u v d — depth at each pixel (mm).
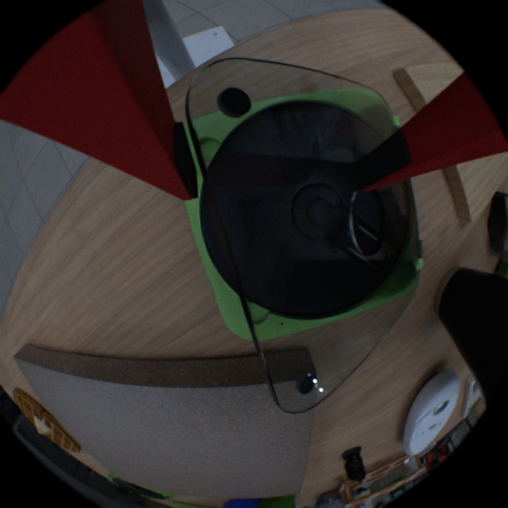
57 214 151
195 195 76
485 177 114
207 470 185
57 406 171
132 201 149
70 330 180
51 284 168
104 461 210
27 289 171
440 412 156
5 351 207
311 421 154
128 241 156
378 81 121
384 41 106
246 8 708
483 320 88
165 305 168
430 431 161
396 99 124
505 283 80
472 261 154
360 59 116
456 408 232
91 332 178
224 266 142
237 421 153
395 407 204
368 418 206
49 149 915
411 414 183
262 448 166
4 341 200
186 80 127
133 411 156
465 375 201
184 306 168
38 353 174
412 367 186
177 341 176
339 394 191
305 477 256
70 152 927
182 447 170
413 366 185
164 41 465
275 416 151
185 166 53
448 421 246
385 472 248
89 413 165
